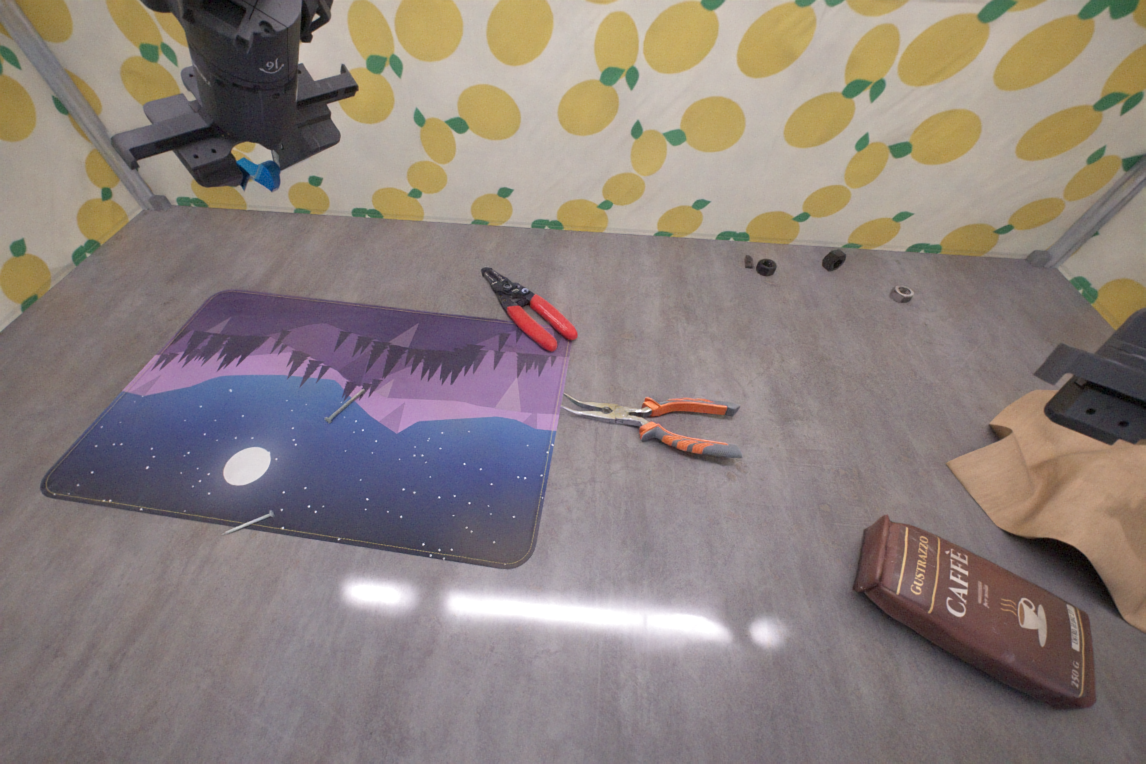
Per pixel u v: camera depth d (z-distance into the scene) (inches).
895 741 13.25
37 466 18.12
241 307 23.84
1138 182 23.06
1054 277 26.68
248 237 27.67
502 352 22.23
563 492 17.84
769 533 16.98
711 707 13.67
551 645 14.60
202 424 19.40
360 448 18.82
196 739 13.00
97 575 15.65
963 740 13.29
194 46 10.06
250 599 15.27
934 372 21.99
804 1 19.25
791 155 24.13
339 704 13.55
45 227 24.09
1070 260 26.51
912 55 20.38
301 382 20.88
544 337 22.04
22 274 23.26
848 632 14.98
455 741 13.07
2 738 12.93
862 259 27.41
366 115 24.31
